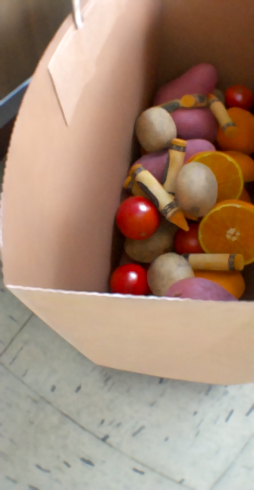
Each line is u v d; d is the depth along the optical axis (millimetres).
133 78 336
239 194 367
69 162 201
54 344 390
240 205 321
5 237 109
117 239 390
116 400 366
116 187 342
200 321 117
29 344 389
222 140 413
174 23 381
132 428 352
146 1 307
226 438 345
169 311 108
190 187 309
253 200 428
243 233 335
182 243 371
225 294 302
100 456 337
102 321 130
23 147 132
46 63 145
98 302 105
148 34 355
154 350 189
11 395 363
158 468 331
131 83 331
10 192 118
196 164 321
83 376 376
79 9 157
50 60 148
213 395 368
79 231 237
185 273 327
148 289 362
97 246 298
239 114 402
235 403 363
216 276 347
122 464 333
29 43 340
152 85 452
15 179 124
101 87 239
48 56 145
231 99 444
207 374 262
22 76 371
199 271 361
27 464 327
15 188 124
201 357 192
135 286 353
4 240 107
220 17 351
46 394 366
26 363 380
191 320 117
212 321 116
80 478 323
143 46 349
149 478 325
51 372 377
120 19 249
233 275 350
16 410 355
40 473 323
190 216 345
